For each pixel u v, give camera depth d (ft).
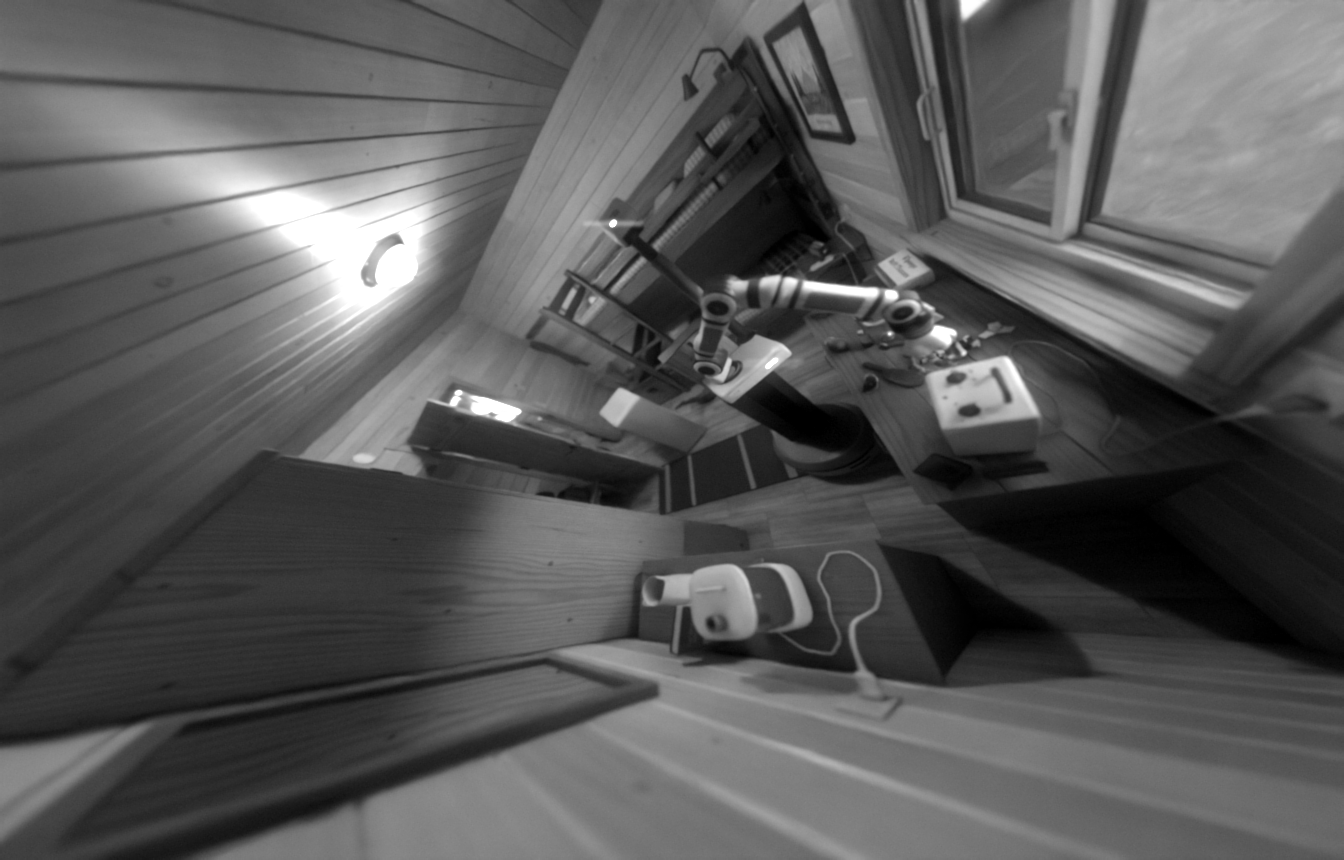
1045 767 0.993
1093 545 3.337
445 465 8.029
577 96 6.234
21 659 1.460
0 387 1.654
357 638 2.204
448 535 2.892
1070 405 2.117
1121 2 1.285
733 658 2.474
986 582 3.747
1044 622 3.308
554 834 0.778
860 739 1.193
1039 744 1.126
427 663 2.374
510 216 8.229
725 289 2.228
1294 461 1.527
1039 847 0.705
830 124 3.528
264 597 2.028
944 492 2.362
